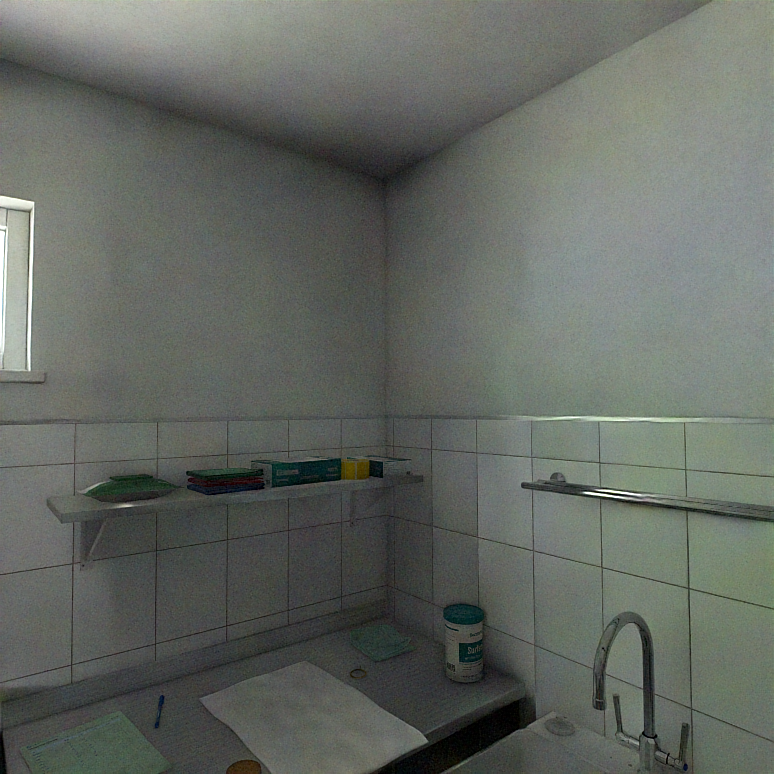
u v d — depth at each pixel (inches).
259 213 67.48
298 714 51.08
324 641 67.60
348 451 73.95
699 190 45.38
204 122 63.60
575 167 54.80
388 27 47.97
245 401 65.43
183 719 50.53
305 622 67.97
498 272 62.48
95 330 55.73
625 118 50.68
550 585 55.73
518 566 58.99
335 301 73.88
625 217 50.50
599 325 52.35
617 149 51.25
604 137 52.34
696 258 45.46
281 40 49.58
